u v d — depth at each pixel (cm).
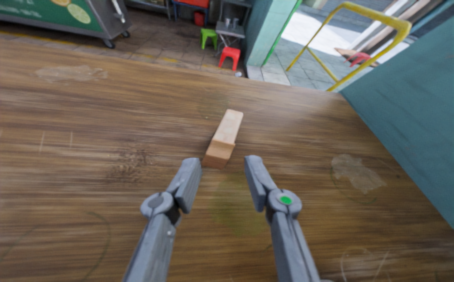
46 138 17.3
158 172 17.2
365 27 796.8
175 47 197.5
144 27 220.5
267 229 15.6
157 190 16.0
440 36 26.3
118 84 25.6
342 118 32.5
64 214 13.2
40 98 20.7
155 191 15.9
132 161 17.5
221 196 16.8
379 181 22.8
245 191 17.8
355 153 25.9
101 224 13.3
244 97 30.4
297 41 304.7
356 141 28.2
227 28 169.0
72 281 10.9
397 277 15.1
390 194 21.6
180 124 22.5
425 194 25.2
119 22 155.0
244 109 27.9
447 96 24.5
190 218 14.9
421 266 16.2
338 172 22.4
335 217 17.8
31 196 13.6
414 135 27.7
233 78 34.6
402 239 17.7
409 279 15.1
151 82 27.7
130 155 17.8
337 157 24.4
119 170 16.5
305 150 24.1
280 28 141.4
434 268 16.3
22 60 24.8
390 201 20.9
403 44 651.3
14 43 27.3
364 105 37.4
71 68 25.9
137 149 18.6
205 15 249.4
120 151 18.0
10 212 12.6
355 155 25.6
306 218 17.1
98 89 23.9
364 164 24.6
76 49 150.7
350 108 36.1
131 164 17.2
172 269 12.3
